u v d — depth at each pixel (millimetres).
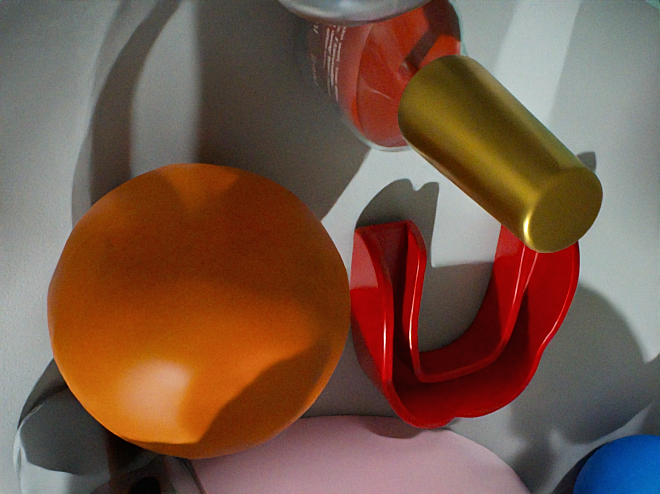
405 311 268
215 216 192
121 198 200
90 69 203
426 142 180
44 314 233
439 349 298
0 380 239
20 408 246
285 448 280
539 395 336
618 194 293
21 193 212
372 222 259
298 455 278
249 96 222
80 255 195
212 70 214
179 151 223
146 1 199
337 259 215
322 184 245
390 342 258
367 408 302
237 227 193
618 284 318
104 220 196
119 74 206
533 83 254
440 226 270
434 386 299
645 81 270
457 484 294
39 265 225
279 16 213
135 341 190
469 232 276
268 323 194
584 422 358
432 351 297
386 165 250
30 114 203
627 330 335
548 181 158
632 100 273
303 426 288
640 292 326
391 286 251
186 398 197
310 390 213
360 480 276
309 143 236
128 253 190
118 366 193
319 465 277
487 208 170
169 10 202
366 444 290
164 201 194
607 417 362
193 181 198
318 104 231
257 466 273
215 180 200
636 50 262
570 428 356
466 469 306
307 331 202
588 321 323
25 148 207
